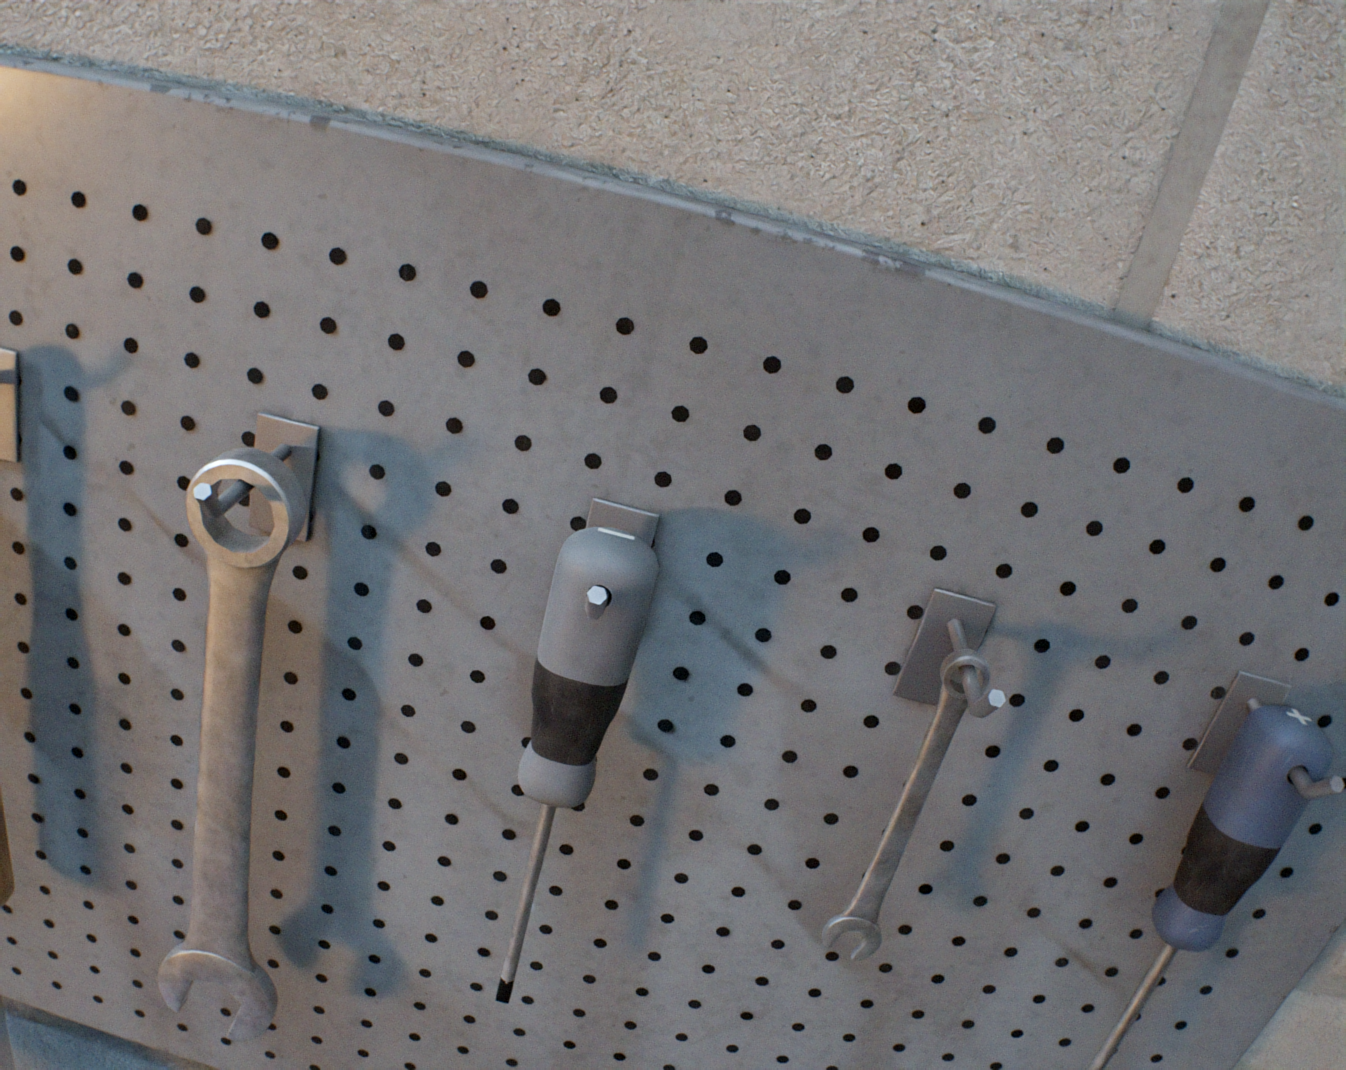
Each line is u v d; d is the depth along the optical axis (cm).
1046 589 41.3
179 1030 57.9
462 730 46.5
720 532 41.5
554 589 38.0
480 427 40.5
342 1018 55.7
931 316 37.2
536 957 52.2
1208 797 41.0
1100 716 43.6
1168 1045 51.8
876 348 37.9
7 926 55.7
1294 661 41.7
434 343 39.2
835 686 44.0
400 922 52.0
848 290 37.1
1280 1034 53.3
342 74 36.7
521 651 44.5
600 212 36.6
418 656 45.1
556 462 40.8
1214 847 40.1
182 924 53.8
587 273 37.6
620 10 35.2
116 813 50.8
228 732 42.2
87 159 37.0
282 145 36.4
